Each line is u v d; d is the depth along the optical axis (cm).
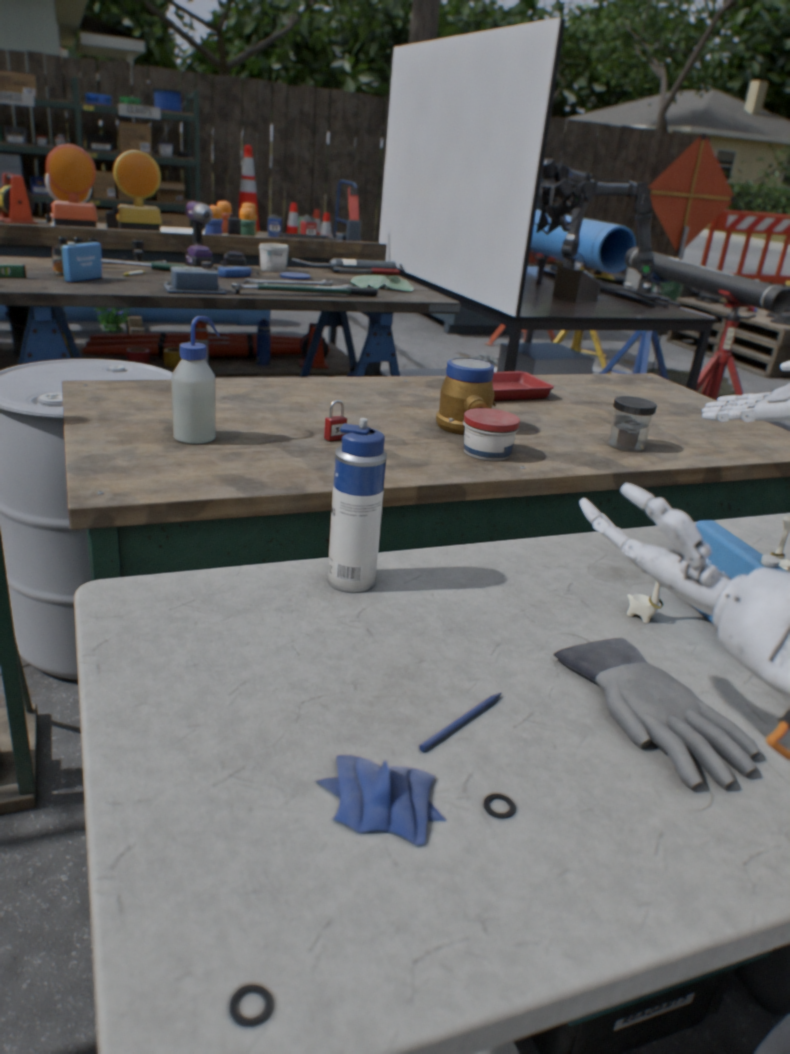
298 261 345.4
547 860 69.9
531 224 283.2
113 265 316.0
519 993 58.4
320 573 112.9
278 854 67.9
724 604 68.7
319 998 56.8
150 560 123.2
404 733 83.4
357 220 382.8
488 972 59.7
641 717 86.0
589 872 69.1
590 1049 125.6
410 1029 55.3
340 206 842.7
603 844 72.1
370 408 166.0
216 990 56.6
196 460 131.2
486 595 111.4
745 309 662.5
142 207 342.4
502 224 297.6
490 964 60.3
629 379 209.8
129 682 87.0
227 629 98.0
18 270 273.3
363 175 837.5
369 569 108.1
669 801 77.8
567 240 400.8
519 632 103.4
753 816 77.0
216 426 147.3
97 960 58.1
